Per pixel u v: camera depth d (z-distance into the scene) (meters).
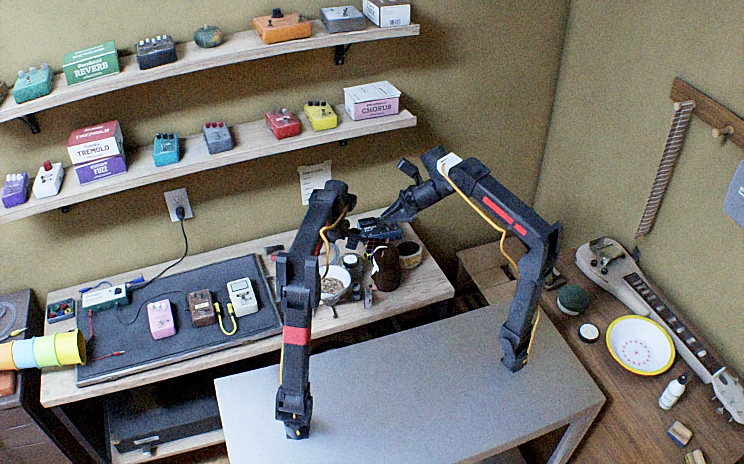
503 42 1.663
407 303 1.558
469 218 2.127
